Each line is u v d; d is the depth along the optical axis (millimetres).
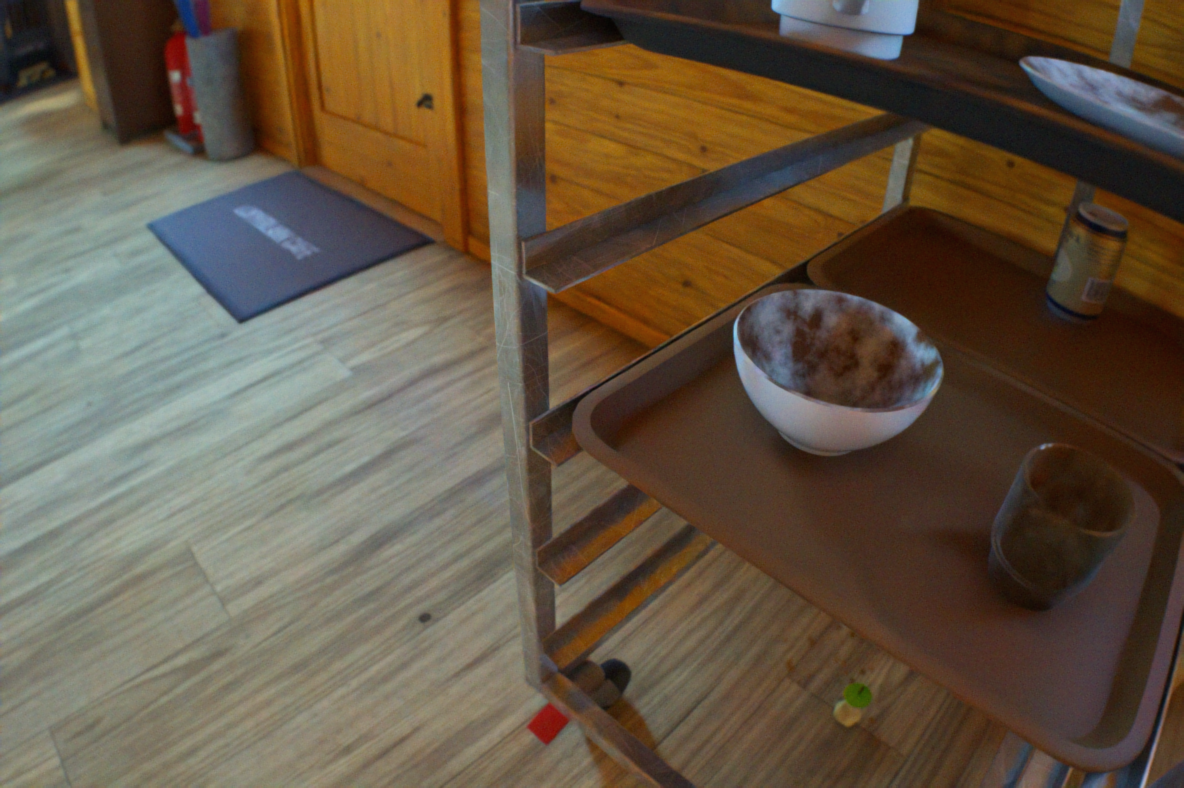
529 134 361
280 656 817
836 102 902
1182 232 632
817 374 523
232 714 742
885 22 308
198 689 763
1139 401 529
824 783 701
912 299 654
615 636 871
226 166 2301
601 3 310
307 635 847
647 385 515
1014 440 487
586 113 1249
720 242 1162
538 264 407
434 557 966
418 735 747
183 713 733
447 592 918
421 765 717
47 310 1502
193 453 1112
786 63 261
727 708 786
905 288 672
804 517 428
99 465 1072
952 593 376
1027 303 661
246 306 1492
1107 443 462
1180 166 162
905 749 728
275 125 2318
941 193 850
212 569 919
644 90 1132
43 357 1334
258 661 807
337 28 1826
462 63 1436
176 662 790
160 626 831
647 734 760
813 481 453
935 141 824
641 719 776
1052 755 270
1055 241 760
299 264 1652
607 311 1432
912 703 778
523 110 351
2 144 2974
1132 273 699
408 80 1680
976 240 765
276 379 1287
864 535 415
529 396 460
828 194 977
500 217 390
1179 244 640
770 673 824
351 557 957
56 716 694
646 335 1379
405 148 1800
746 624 885
